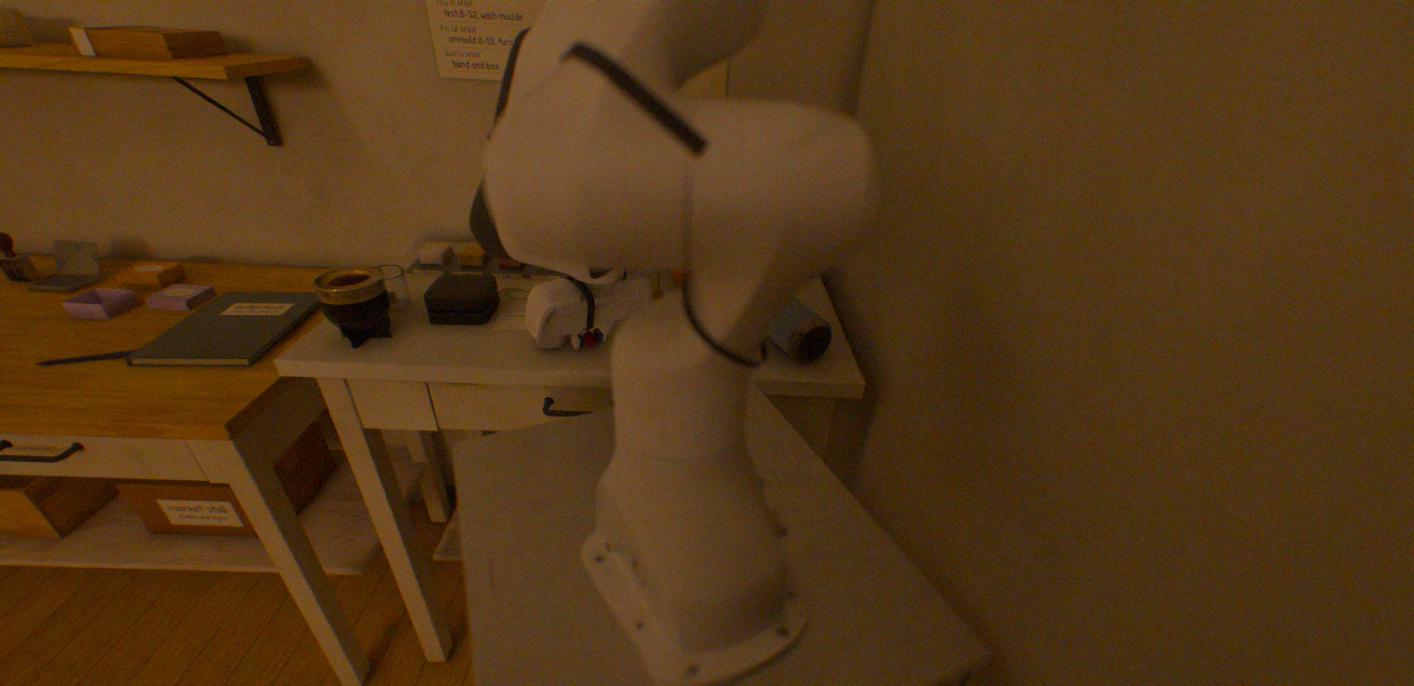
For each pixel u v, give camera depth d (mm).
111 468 914
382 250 1298
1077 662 434
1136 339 389
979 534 587
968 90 651
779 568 446
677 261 354
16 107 1132
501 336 926
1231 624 314
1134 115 399
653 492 440
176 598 1421
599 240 335
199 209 1245
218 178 1209
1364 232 258
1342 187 268
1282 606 287
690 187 320
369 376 849
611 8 323
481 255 1121
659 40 321
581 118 314
